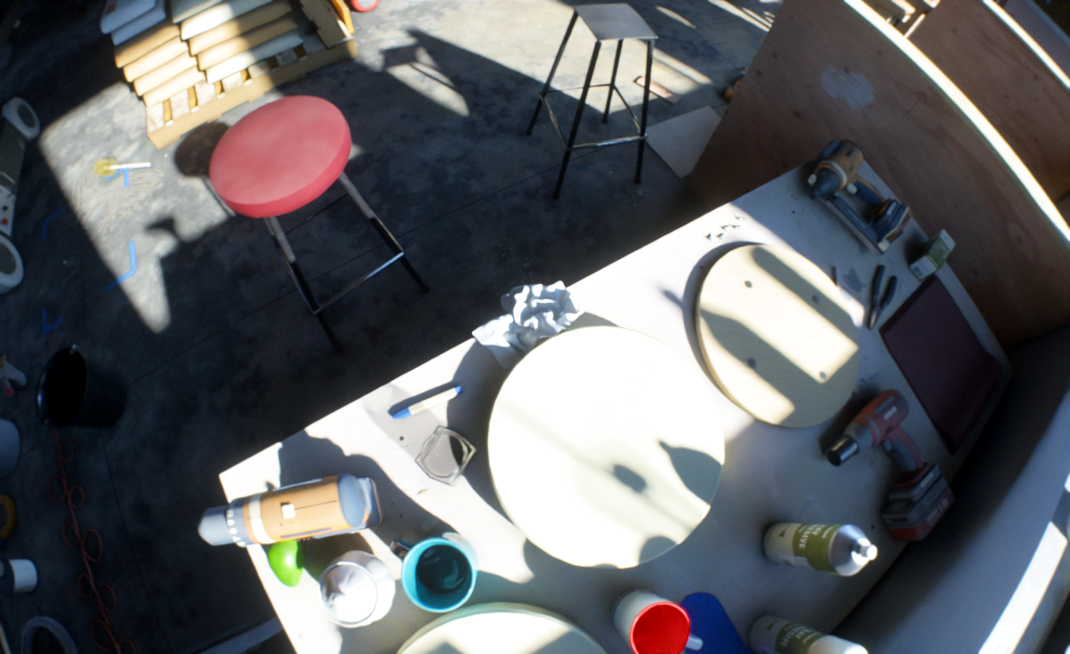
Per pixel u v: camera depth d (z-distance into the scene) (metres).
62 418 1.204
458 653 0.497
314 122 0.958
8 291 1.536
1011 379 0.765
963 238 0.901
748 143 1.477
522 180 1.867
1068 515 0.375
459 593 0.500
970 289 0.935
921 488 0.576
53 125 1.973
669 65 2.254
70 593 1.106
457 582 0.567
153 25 1.542
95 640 1.054
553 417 0.620
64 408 1.243
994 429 0.681
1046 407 0.569
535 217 1.799
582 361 0.653
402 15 2.318
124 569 1.182
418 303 1.633
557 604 0.570
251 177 0.892
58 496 1.238
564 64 2.187
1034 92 1.264
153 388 1.442
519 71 2.143
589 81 1.369
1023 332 0.812
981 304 0.915
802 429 0.680
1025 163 1.461
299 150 0.922
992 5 1.264
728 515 0.624
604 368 0.650
